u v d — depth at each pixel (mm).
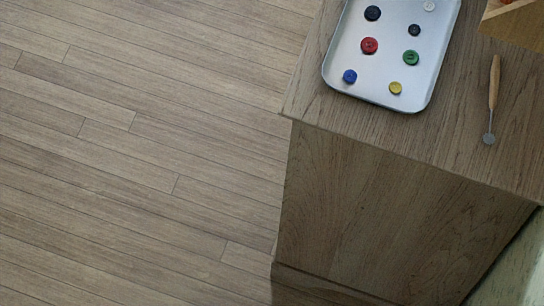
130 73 2620
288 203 1980
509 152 1575
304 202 1946
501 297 1737
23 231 2454
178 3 2700
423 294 2192
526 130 1590
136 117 2575
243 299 2415
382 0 1661
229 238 2469
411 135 1579
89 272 2424
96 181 2508
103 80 2609
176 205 2494
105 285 2414
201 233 2470
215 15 2691
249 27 2682
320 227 2038
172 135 2561
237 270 2440
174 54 2644
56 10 2679
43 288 2405
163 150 2545
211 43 2660
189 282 2425
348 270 2220
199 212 2490
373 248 2042
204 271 2436
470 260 1919
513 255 1764
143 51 2644
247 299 2415
